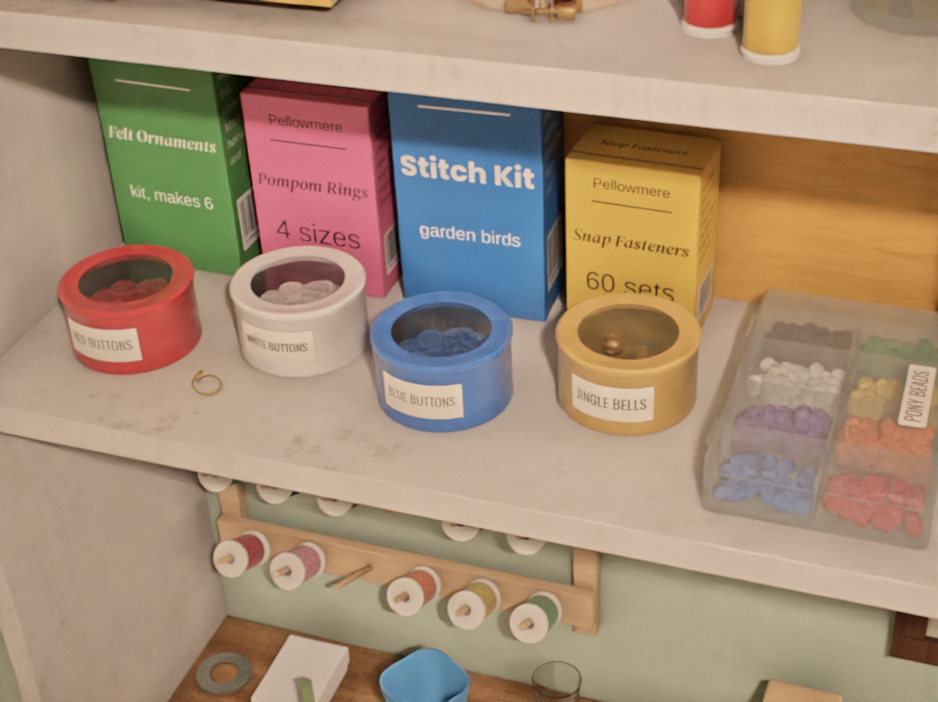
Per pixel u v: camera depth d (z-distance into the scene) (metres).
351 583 1.379
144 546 1.283
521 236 1.024
